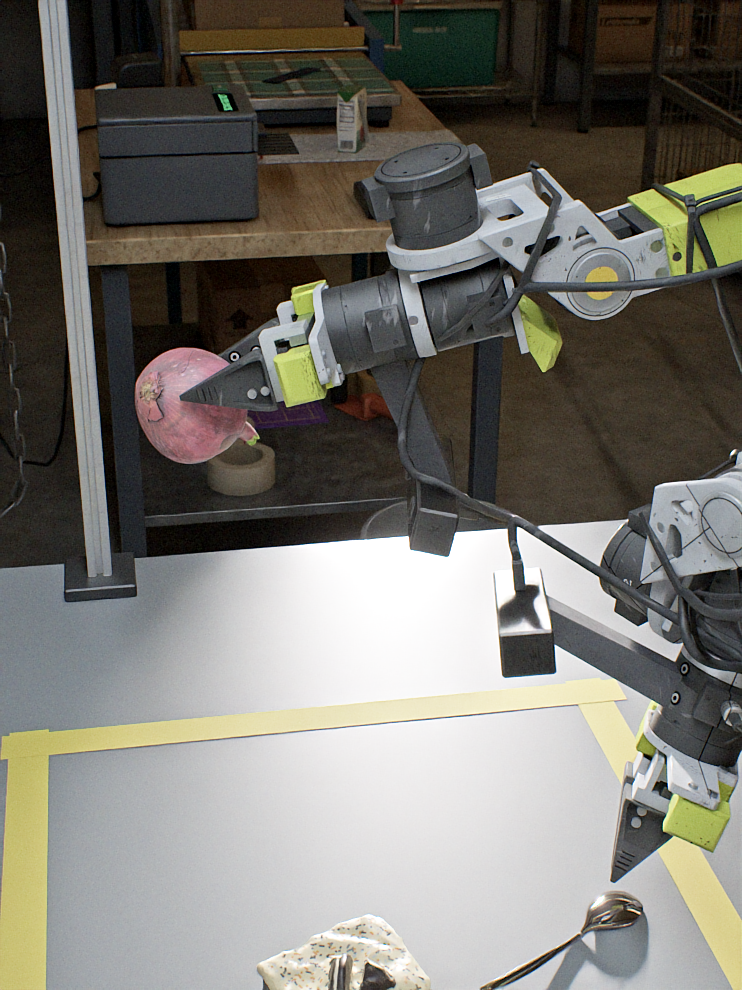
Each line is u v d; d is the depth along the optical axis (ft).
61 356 12.313
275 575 4.329
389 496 8.370
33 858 3.236
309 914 3.092
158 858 3.241
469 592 4.253
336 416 9.338
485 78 19.284
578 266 2.936
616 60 19.342
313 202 7.793
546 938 3.036
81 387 3.997
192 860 3.236
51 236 15.208
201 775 3.499
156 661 3.925
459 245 2.897
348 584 4.287
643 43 19.306
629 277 2.965
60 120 3.684
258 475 8.345
